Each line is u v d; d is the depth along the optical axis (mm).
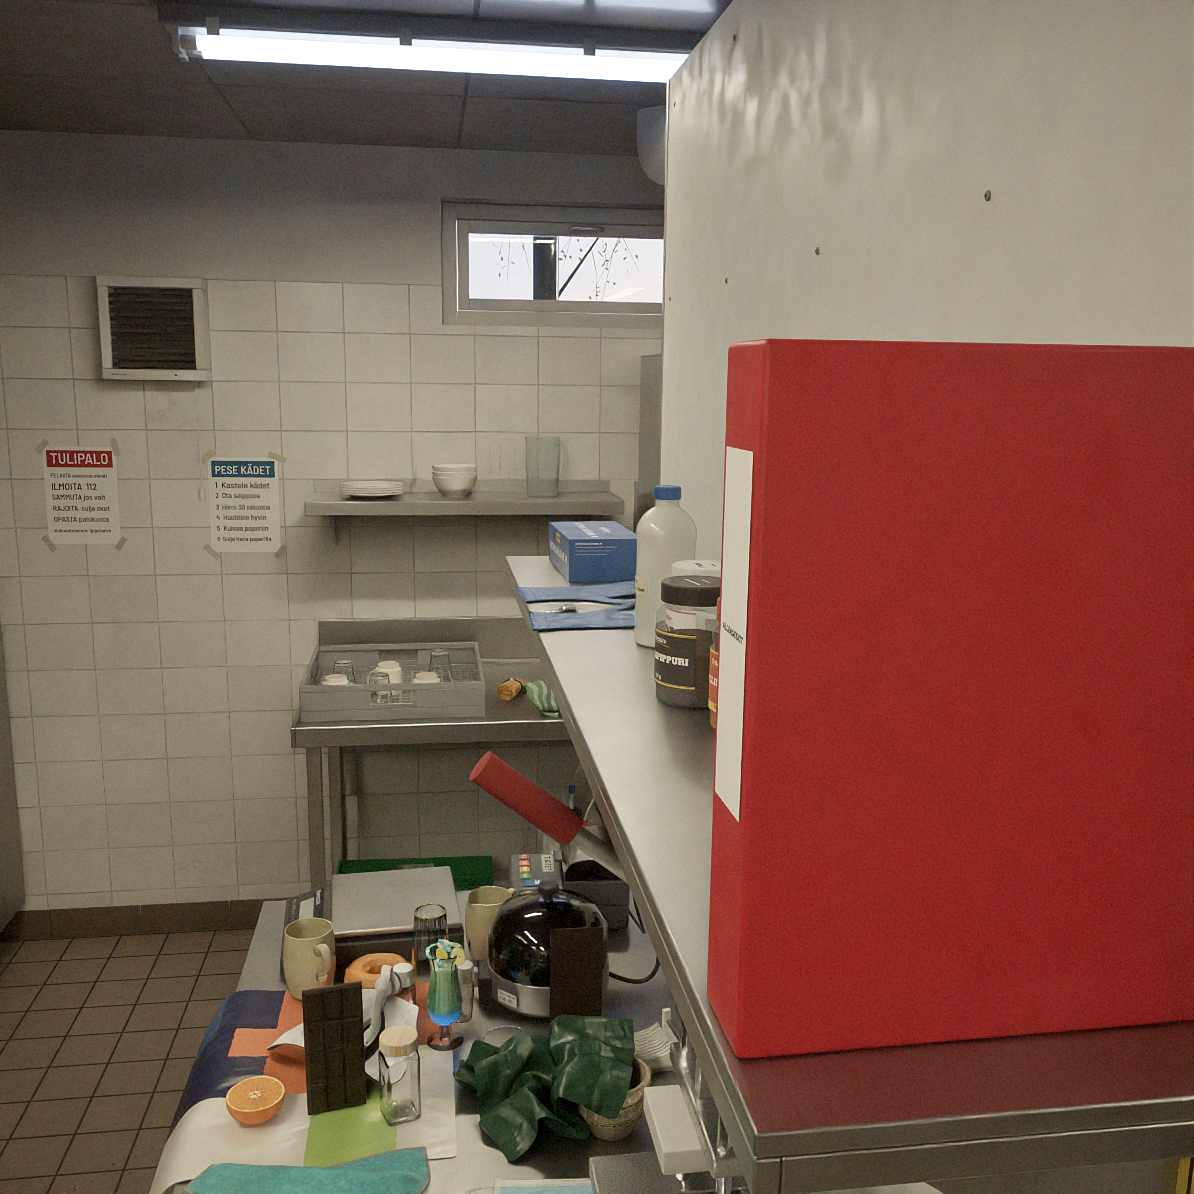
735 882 511
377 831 3883
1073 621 501
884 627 487
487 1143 1413
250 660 3711
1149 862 531
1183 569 504
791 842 499
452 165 3511
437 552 3731
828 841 502
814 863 503
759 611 476
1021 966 530
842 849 504
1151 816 526
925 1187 954
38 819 3710
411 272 3553
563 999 1617
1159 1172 621
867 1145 475
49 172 3354
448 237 3635
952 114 874
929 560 484
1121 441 488
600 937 1606
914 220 945
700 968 597
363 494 3413
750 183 1420
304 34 2210
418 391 3625
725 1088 517
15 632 3588
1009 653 499
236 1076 1534
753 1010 512
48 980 3522
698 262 1698
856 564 479
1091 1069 514
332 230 3497
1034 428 480
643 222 3713
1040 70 749
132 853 3776
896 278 983
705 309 1660
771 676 483
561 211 3669
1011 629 496
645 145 2889
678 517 1289
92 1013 3343
